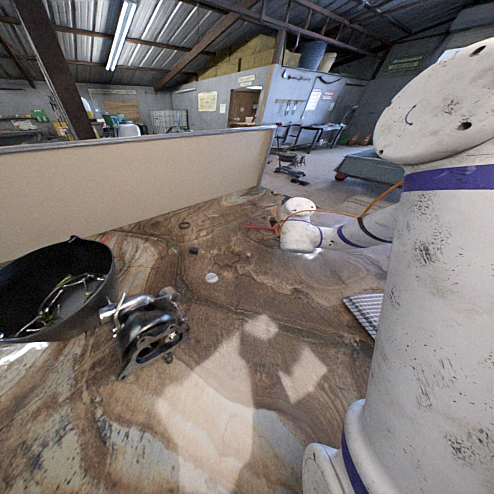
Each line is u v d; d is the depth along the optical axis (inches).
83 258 26.11
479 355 5.08
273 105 158.84
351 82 201.50
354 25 150.56
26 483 12.11
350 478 7.17
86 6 106.25
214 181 46.57
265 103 153.66
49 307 22.89
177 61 189.30
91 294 24.13
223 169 45.70
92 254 25.75
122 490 11.84
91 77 201.31
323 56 168.26
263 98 153.33
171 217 42.05
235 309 22.48
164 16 121.95
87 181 29.61
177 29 138.29
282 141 197.80
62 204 29.65
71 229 33.12
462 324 5.39
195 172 41.20
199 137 36.20
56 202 28.96
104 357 18.27
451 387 5.40
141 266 28.91
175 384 16.40
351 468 7.20
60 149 25.13
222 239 34.66
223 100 190.24
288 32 154.71
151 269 28.33
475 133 5.24
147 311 18.93
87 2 103.67
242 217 41.64
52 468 12.61
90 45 145.06
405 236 7.17
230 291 24.72
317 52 155.78
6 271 20.26
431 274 6.12
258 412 14.81
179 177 39.54
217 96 194.84
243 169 50.13
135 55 166.55
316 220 40.11
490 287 5.08
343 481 7.42
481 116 5.05
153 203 39.95
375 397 7.31
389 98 212.10
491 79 4.93
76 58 161.04
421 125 6.68
